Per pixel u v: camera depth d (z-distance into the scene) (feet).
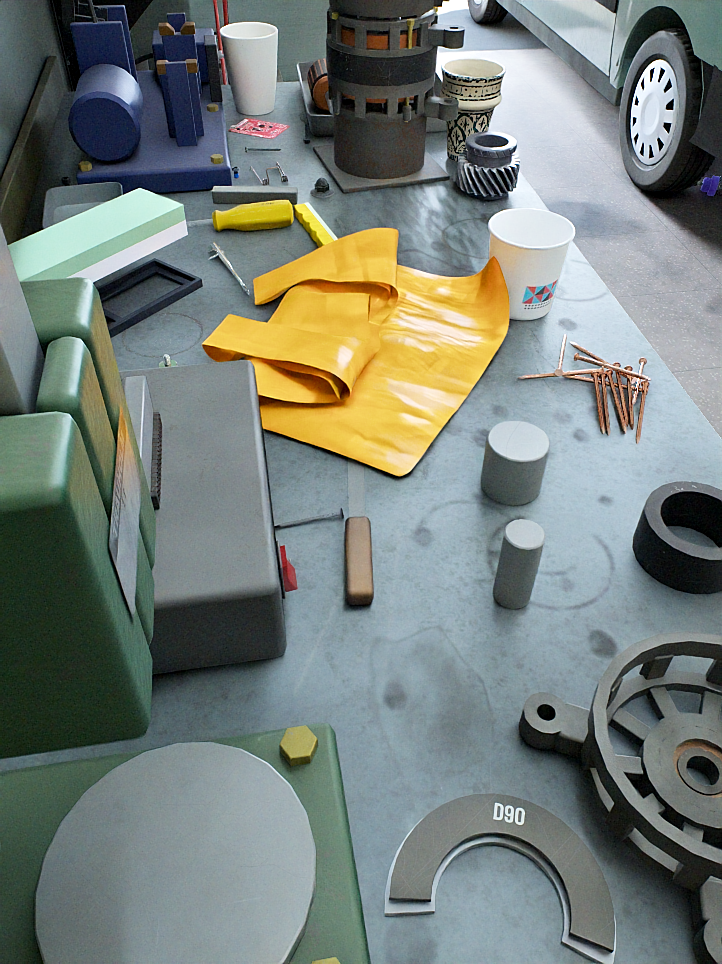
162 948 1.086
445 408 2.144
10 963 1.106
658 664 1.466
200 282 2.600
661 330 7.694
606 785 1.272
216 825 1.208
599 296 2.603
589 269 2.731
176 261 2.738
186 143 3.214
